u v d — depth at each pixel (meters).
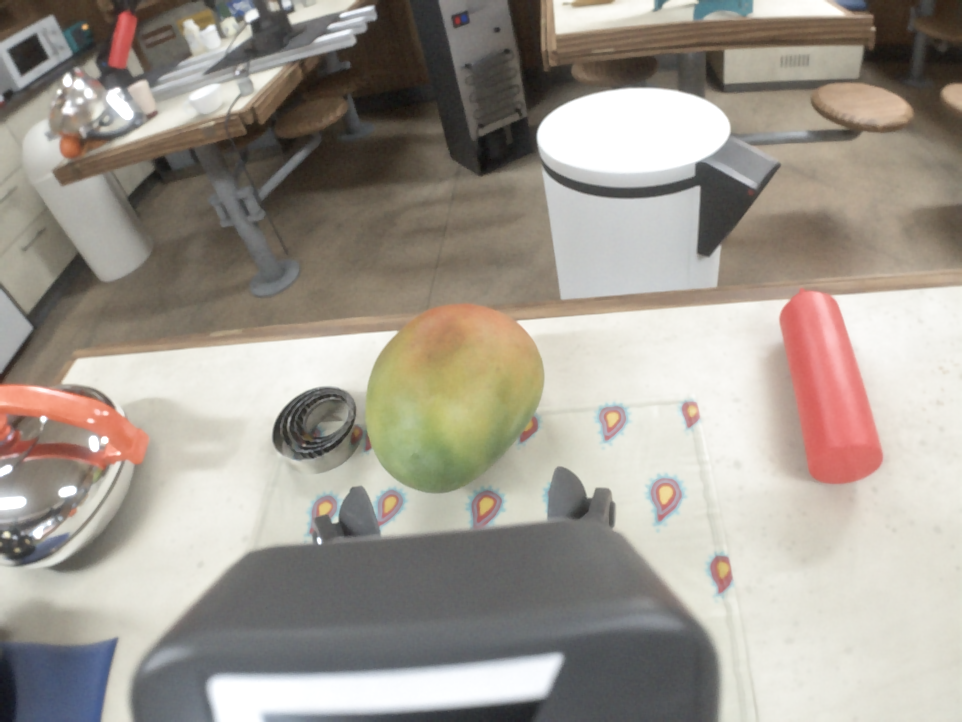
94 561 0.453
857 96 1.407
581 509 0.227
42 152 1.916
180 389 0.600
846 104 1.379
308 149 2.049
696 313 0.532
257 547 0.439
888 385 0.429
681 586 0.357
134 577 0.435
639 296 0.573
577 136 0.944
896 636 0.296
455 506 0.436
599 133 0.935
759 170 0.838
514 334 0.424
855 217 1.707
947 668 0.270
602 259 0.999
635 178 0.856
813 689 0.289
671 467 0.424
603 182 0.881
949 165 1.823
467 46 1.952
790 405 0.439
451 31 1.887
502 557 0.054
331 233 2.228
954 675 0.266
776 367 0.468
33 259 2.198
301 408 0.511
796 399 0.415
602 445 0.451
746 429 0.433
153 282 2.279
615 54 1.143
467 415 0.382
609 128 0.941
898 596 0.313
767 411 0.440
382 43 2.830
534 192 2.147
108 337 2.058
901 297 0.492
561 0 1.457
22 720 0.342
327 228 2.263
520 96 2.191
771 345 0.486
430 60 2.115
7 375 2.046
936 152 1.897
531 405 0.419
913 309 0.478
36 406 0.394
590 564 0.050
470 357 0.395
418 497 0.448
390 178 2.463
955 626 0.286
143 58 2.895
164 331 1.996
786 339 0.449
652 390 0.480
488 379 0.391
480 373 0.391
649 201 0.883
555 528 0.061
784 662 0.306
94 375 0.654
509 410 0.399
